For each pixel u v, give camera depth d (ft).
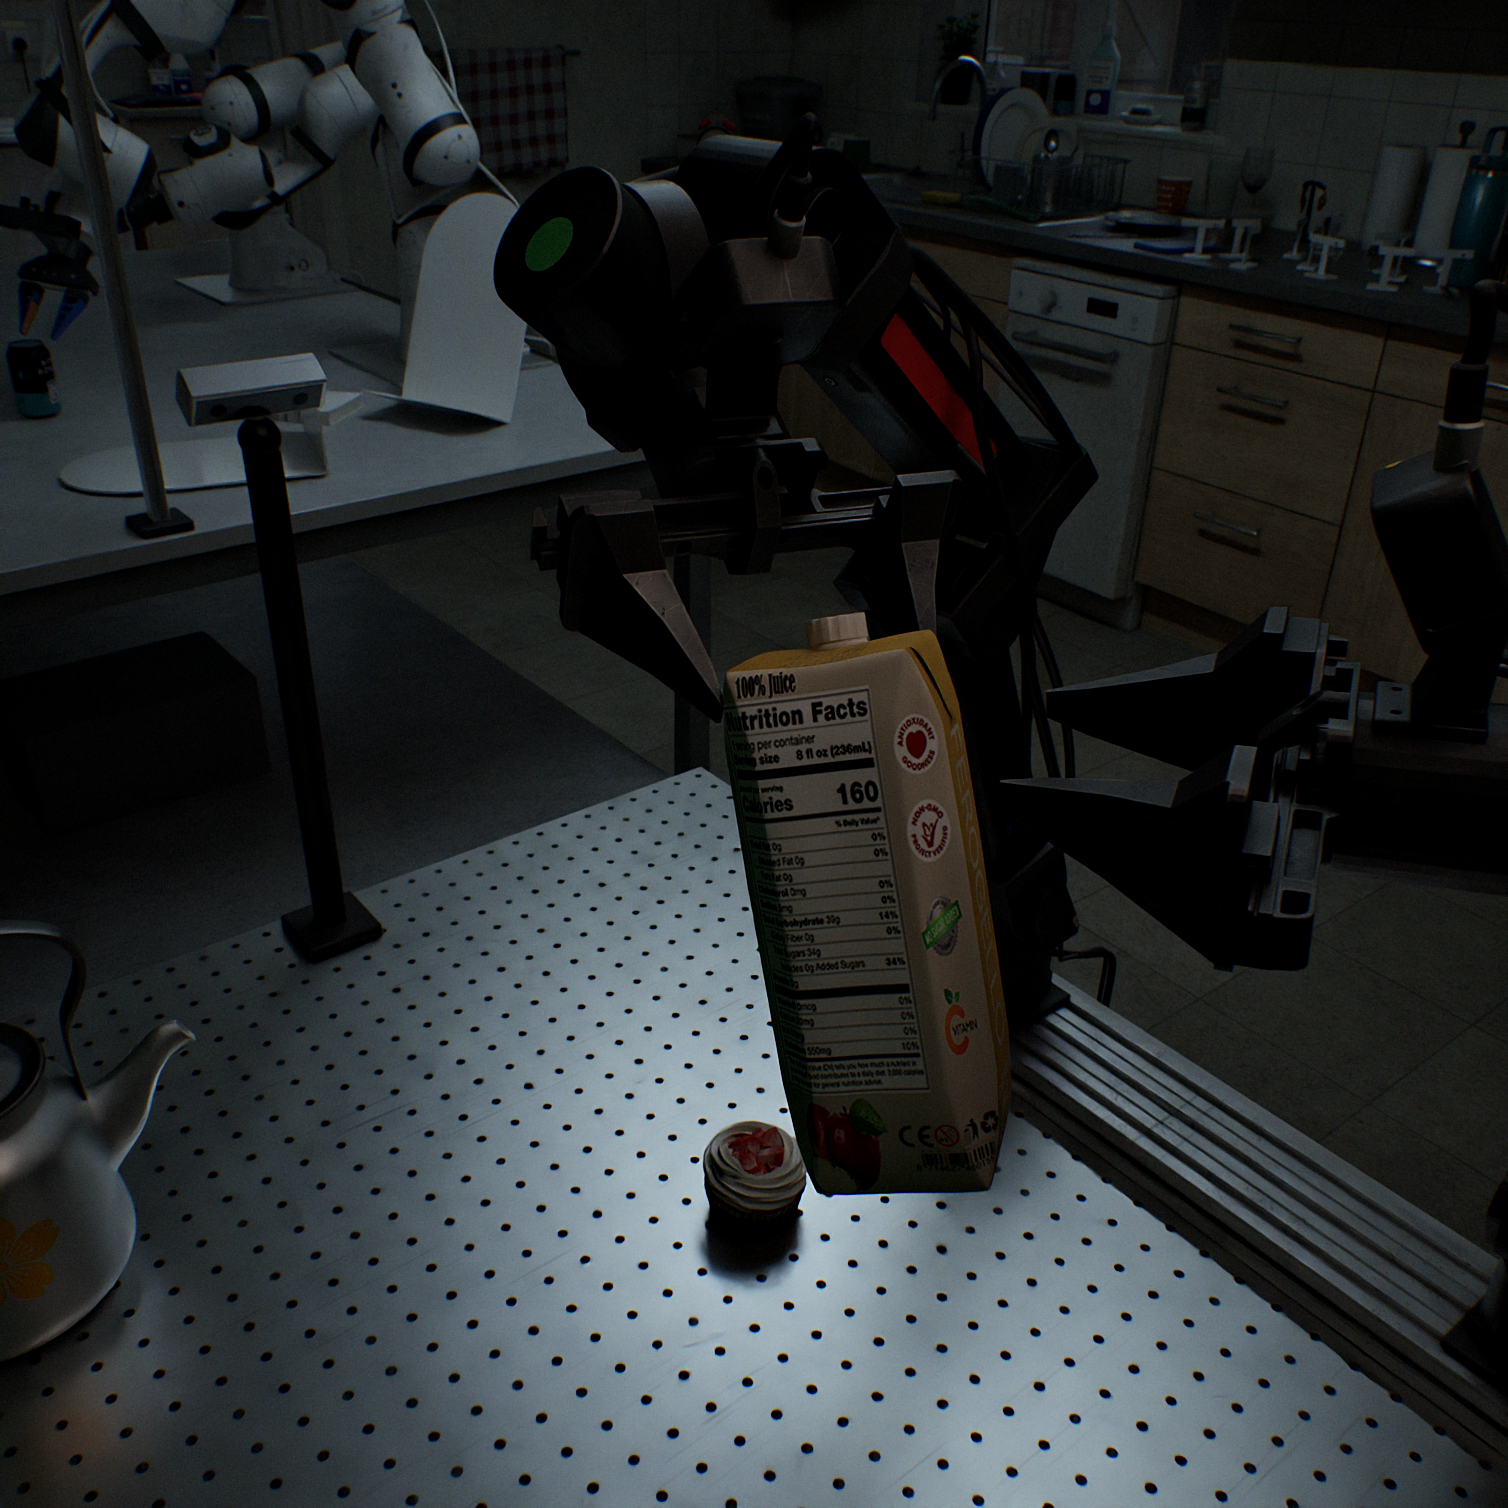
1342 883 8.454
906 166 14.562
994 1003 1.599
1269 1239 2.740
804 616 11.794
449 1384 2.528
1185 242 10.599
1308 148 11.144
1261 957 1.293
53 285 6.682
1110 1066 3.174
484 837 7.254
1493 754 1.300
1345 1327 2.648
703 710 1.608
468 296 6.850
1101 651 11.319
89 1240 2.558
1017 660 11.130
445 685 8.781
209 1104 3.133
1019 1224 2.886
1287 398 9.831
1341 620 9.982
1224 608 10.735
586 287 1.680
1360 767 1.336
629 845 4.105
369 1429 2.463
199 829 7.255
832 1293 2.723
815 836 1.527
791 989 1.573
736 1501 2.349
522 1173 2.975
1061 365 11.084
